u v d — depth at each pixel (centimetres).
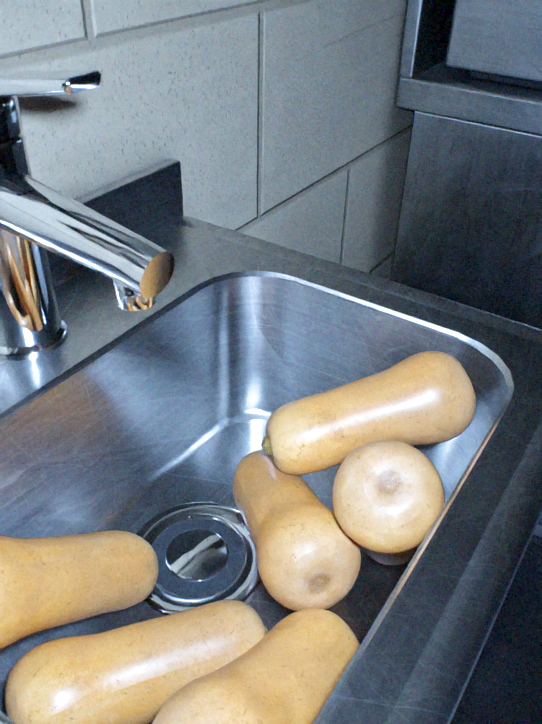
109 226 32.0
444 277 97.7
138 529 45.1
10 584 31.3
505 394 39.5
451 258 95.5
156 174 52.2
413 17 81.8
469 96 82.7
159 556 43.3
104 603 36.2
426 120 87.7
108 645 32.7
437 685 24.2
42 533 40.6
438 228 94.4
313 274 49.0
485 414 42.3
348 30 72.3
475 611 26.7
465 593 27.5
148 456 47.5
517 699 83.8
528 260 89.3
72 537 36.8
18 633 32.1
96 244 31.6
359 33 74.6
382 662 25.1
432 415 39.3
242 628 34.4
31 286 38.0
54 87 27.9
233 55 57.5
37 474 39.0
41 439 38.6
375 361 47.5
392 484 33.0
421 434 40.0
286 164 71.2
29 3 39.7
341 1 69.1
